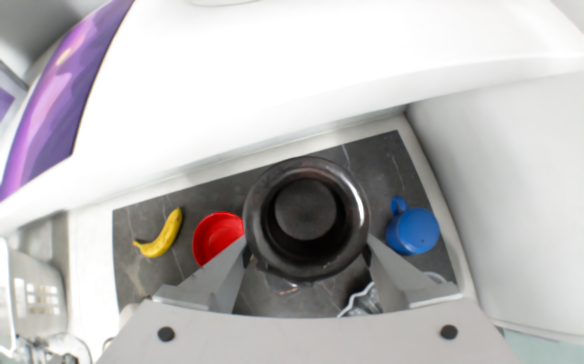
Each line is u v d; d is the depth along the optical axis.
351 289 0.424
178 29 0.098
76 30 0.146
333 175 0.149
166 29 0.101
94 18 0.144
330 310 0.411
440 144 0.454
